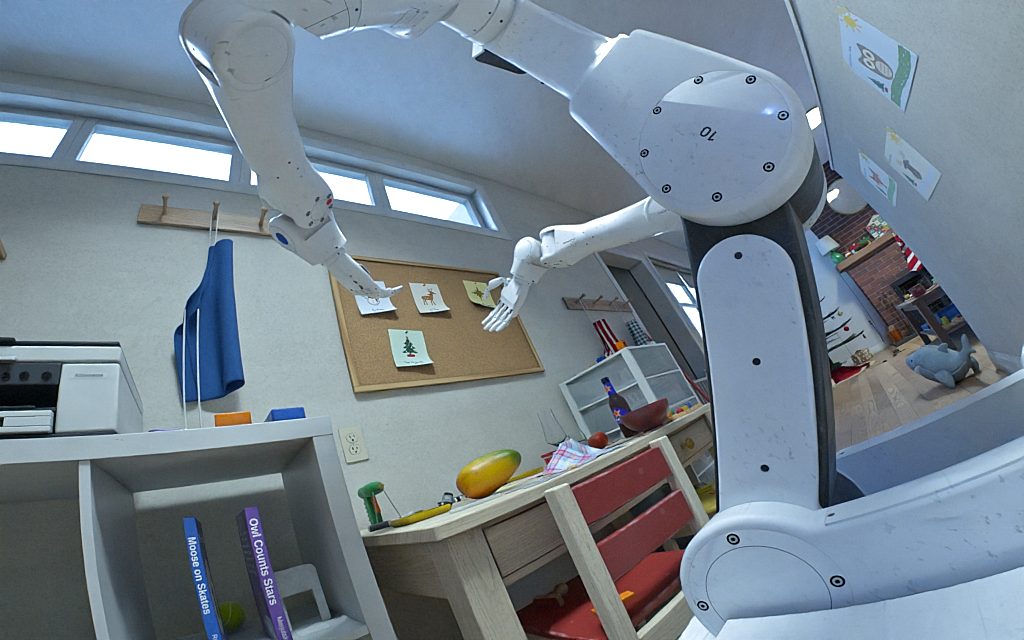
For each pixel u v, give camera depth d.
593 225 0.816
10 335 0.608
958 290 1.076
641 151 0.331
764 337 0.280
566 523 0.444
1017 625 0.075
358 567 0.511
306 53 1.464
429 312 1.528
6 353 0.363
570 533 0.438
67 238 0.814
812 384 0.252
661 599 0.452
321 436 0.613
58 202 0.836
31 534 0.452
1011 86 0.302
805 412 0.251
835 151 1.377
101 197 0.943
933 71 0.449
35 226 0.759
